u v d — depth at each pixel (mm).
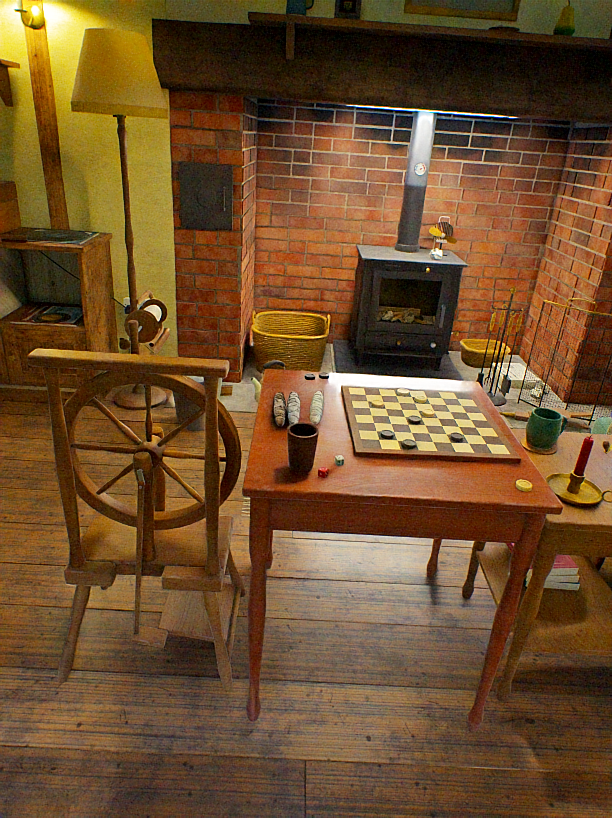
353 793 1270
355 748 1365
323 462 1187
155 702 1440
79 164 2797
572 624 1499
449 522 1147
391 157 3499
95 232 2843
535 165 3516
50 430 2654
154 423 2784
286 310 3927
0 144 2761
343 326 3969
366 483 1125
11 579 1788
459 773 1326
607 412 3245
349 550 2019
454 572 1951
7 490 2210
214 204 2852
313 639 1652
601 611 1548
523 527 1151
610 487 1363
